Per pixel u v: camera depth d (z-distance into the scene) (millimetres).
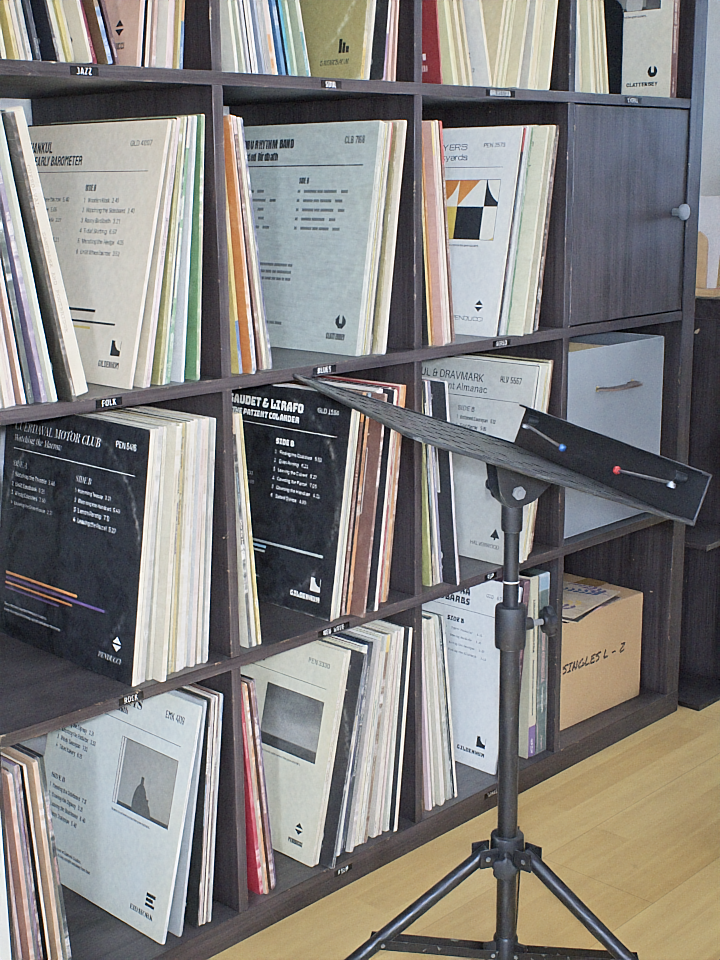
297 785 1989
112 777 1863
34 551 1803
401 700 2038
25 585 1820
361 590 1914
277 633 1854
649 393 2432
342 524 1887
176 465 1645
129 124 1633
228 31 1637
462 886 1988
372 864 2028
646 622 2592
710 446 2739
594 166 2175
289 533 1953
